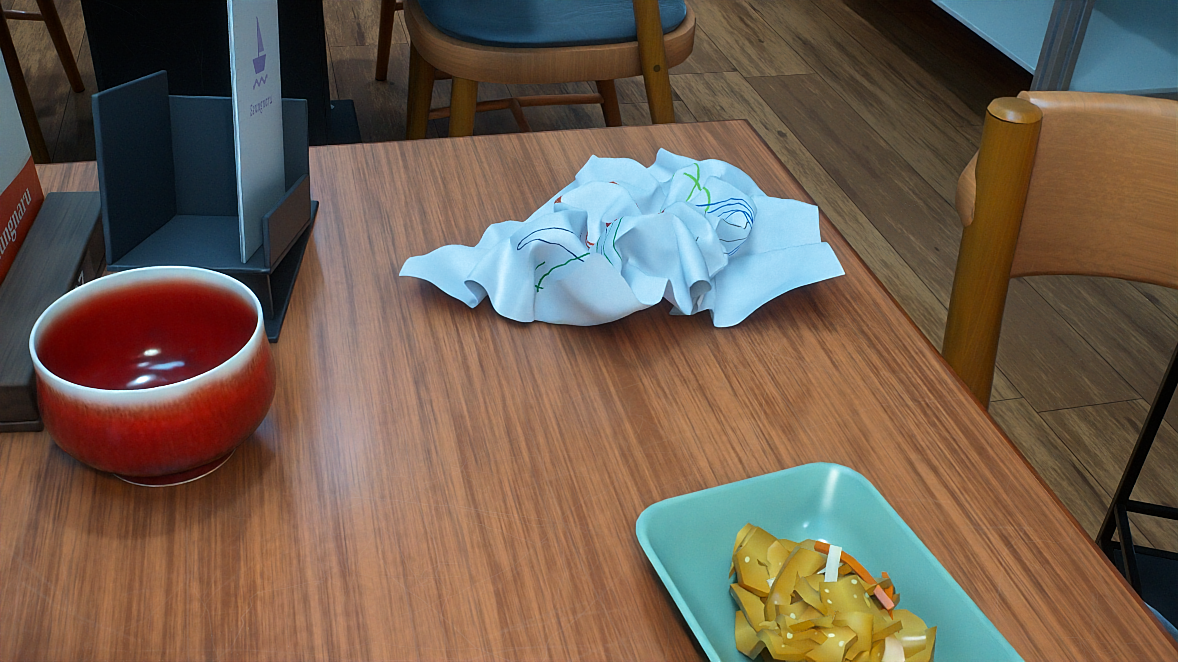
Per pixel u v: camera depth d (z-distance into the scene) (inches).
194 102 22.28
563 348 20.41
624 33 64.52
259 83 20.41
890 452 18.56
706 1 120.77
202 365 18.59
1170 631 30.63
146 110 20.88
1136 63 87.22
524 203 24.53
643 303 19.46
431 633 15.17
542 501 17.27
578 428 18.67
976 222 27.80
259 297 20.18
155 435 15.80
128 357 18.38
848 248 23.67
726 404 19.35
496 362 19.98
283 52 70.91
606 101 83.69
